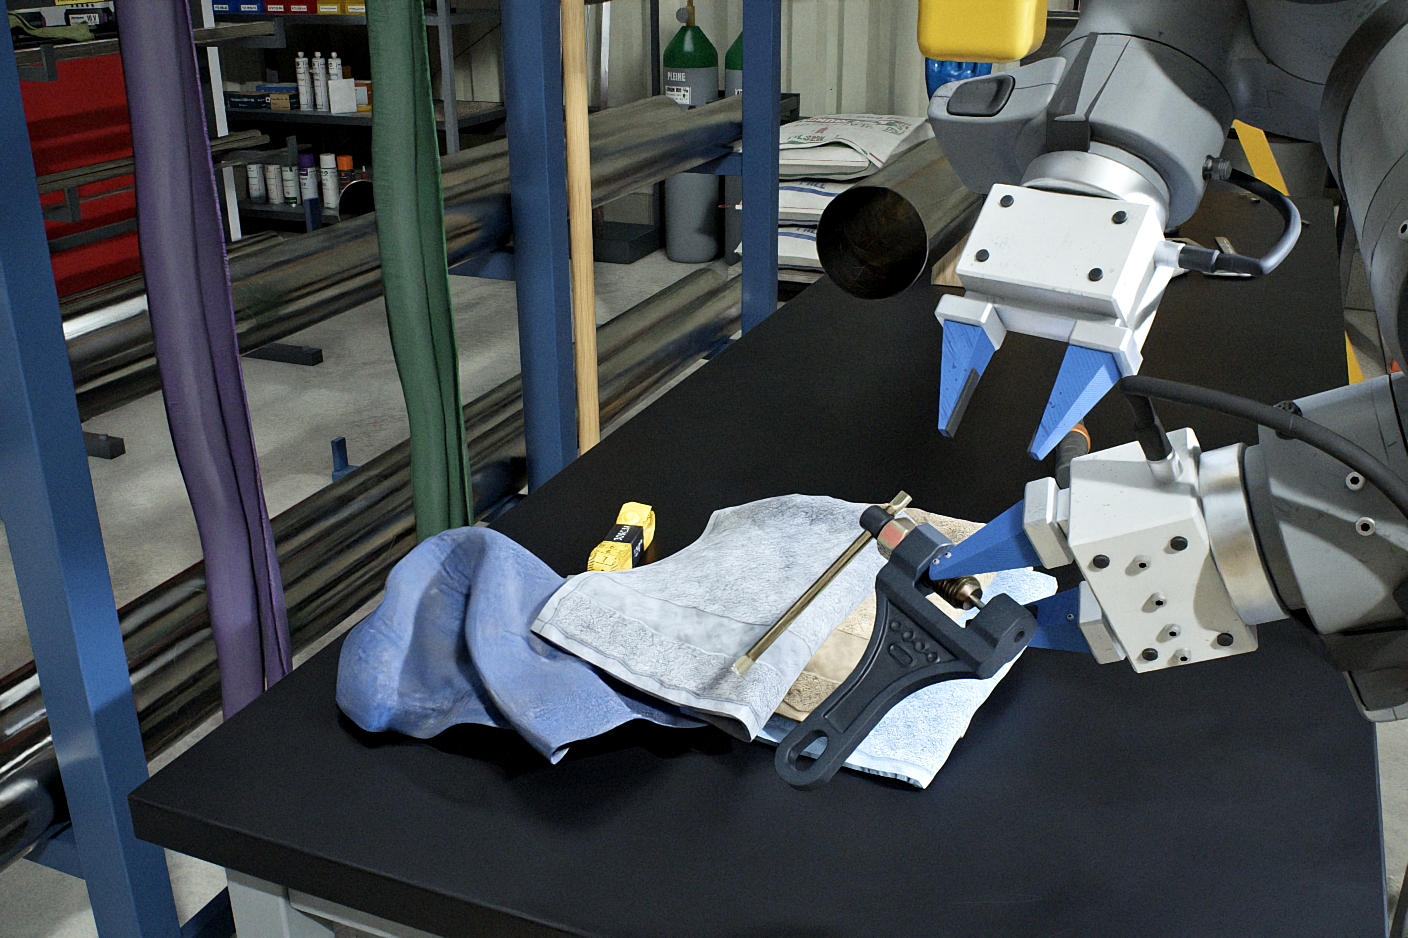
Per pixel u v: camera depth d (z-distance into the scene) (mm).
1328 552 457
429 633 818
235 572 1213
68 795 1238
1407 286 392
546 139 1780
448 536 852
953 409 601
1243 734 762
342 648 793
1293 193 4044
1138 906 630
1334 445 425
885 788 719
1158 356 1414
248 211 5626
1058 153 597
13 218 1033
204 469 1165
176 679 1395
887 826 689
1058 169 592
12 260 1038
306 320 1484
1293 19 544
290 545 1695
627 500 1076
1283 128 622
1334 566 458
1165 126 579
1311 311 1571
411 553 834
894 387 1326
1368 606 464
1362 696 507
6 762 1232
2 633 2518
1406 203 401
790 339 1478
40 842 1249
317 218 2002
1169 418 1240
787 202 4294
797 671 758
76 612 1148
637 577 853
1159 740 757
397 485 1888
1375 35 464
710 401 1292
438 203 1411
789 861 664
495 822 694
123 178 3938
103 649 1183
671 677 775
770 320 1547
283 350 4036
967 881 649
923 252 1327
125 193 3954
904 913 628
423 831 688
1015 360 1404
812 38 5015
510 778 730
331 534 1691
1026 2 485
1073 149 595
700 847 675
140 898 1267
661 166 2269
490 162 2092
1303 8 534
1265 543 478
